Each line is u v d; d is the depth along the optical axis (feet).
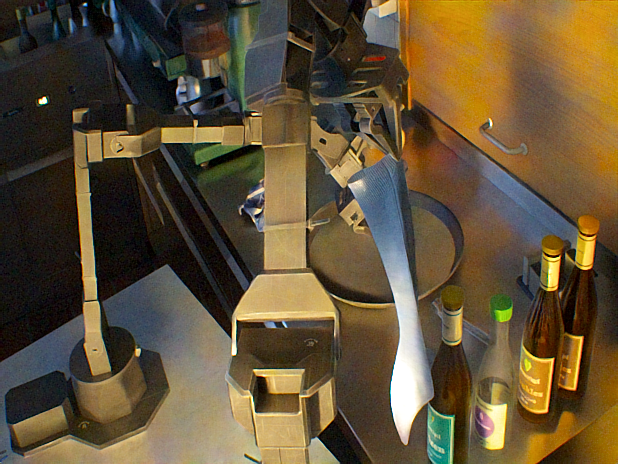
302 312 2.127
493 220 5.036
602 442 3.874
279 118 2.230
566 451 3.622
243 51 5.871
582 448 3.774
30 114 8.600
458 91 5.458
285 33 2.224
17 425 3.794
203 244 6.490
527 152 4.882
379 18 6.335
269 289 2.148
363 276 4.709
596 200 4.363
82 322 4.667
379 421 3.822
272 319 2.169
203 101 6.550
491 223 5.013
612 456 4.017
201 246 6.603
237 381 1.981
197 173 5.922
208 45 5.782
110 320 4.655
